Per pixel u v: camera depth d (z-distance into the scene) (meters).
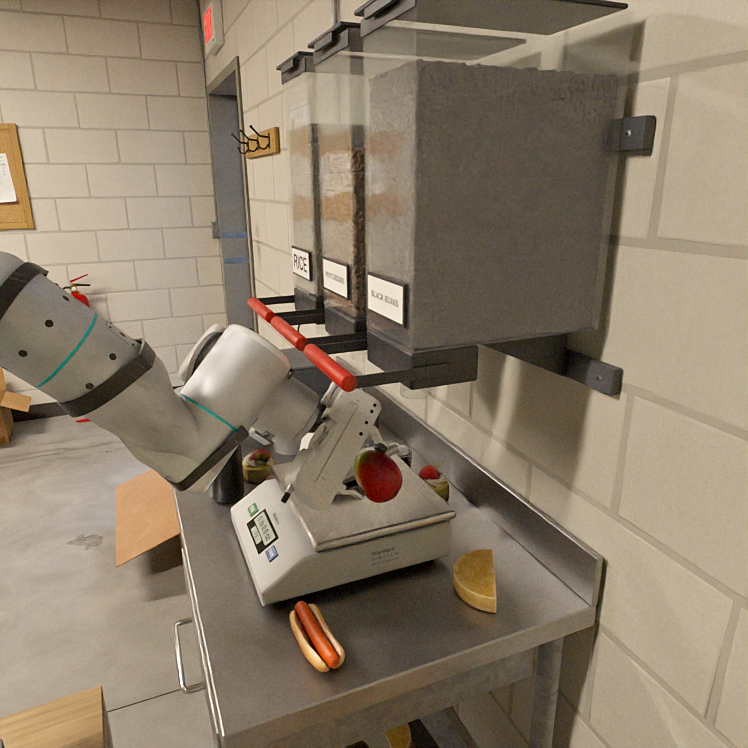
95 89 3.584
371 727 0.881
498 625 0.897
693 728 0.805
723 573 0.730
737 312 0.670
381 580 1.001
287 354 1.674
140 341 0.717
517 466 1.112
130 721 1.734
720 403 0.705
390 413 1.594
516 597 0.957
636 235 0.787
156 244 3.969
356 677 0.806
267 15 2.275
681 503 0.775
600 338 0.872
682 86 0.696
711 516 0.735
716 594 0.744
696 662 0.786
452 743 1.382
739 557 0.707
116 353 0.646
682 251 0.726
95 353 0.629
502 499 1.133
